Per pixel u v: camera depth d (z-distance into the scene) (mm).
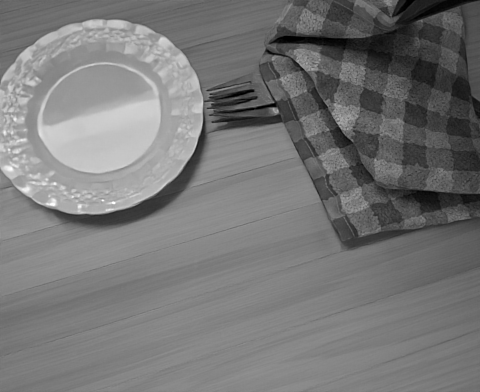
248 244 335
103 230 337
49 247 333
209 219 340
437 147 321
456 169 309
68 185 336
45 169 339
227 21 391
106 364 310
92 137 353
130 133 354
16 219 339
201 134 360
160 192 346
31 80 360
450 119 337
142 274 328
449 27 350
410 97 334
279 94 353
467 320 320
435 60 339
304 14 332
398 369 310
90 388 305
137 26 370
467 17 395
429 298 324
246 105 354
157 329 317
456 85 343
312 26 334
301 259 332
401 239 337
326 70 329
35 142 349
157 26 389
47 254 332
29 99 357
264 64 361
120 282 326
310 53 337
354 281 327
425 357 313
